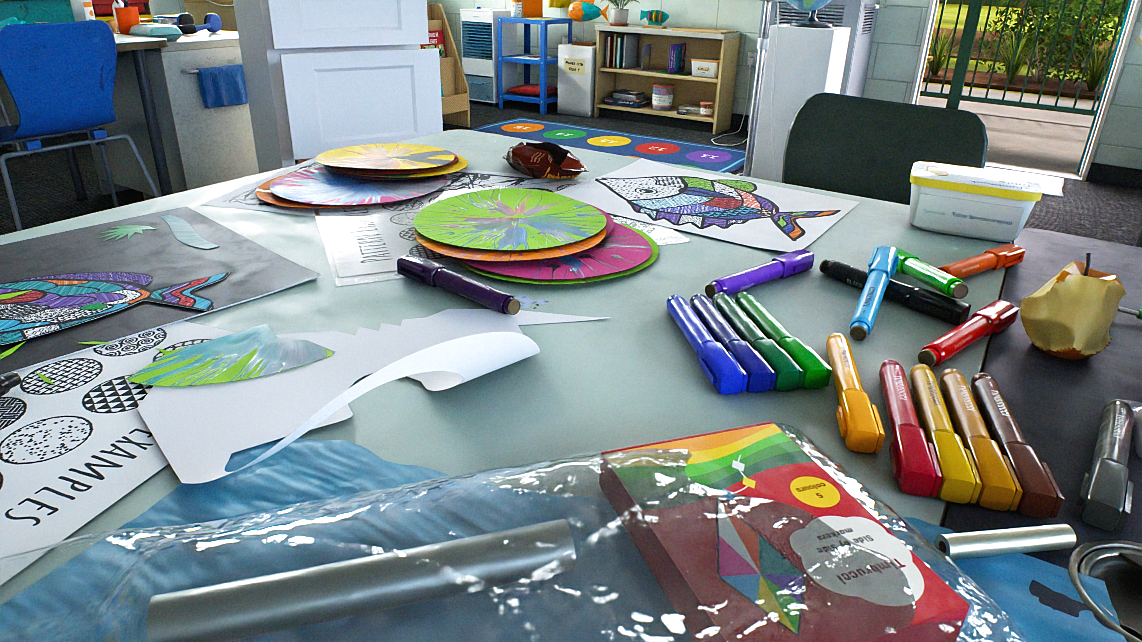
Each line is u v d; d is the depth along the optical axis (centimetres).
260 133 245.0
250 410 43.6
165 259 66.0
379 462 39.7
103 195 301.7
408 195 84.8
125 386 46.0
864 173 123.3
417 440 41.8
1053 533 33.8
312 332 53.5
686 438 38.5
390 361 49.8
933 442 40.2
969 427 41.6
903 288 60.5
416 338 53.1
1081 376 50.5
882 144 121.0
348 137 203.9
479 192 83.4
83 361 48.8
